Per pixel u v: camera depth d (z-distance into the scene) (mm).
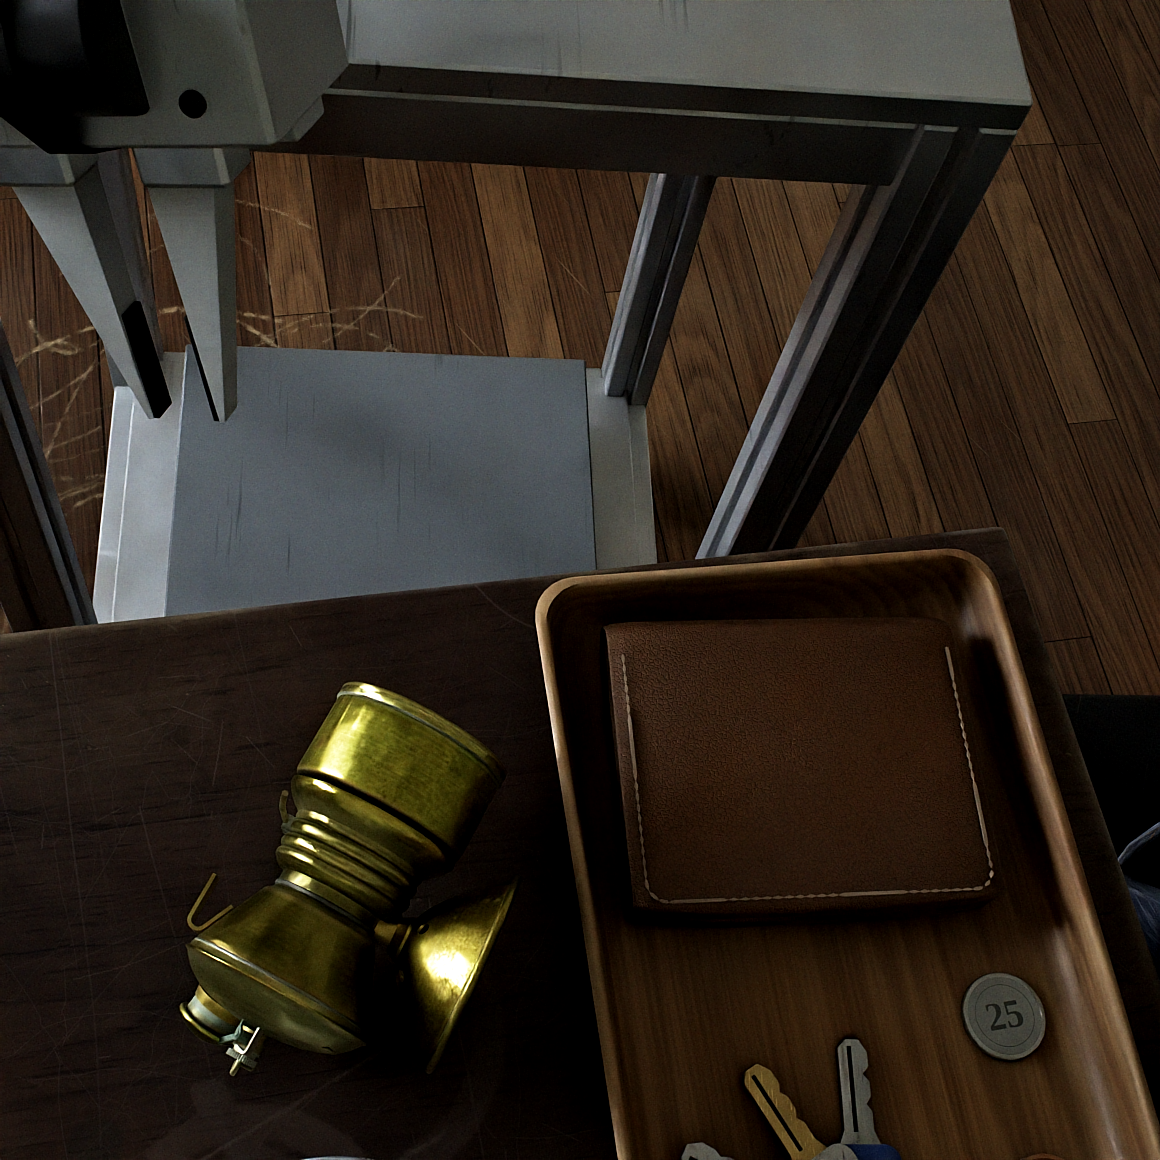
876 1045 446
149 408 430
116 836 450
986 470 1598
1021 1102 444
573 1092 434
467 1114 428
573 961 450
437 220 1654
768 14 607
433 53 576
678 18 600
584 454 1249
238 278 1589
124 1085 420
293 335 1566
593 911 436
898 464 1588
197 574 1159
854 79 597
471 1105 429
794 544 918
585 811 463
